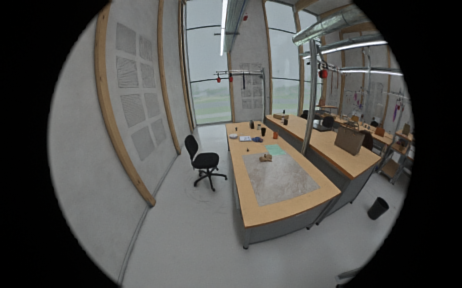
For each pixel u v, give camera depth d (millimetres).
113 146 929
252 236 748
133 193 1133
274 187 854
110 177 811
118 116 1025
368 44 881
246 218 632
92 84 556
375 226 482
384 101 2414
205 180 2028
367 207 799
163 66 2056
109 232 529
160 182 1897
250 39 3986
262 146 1543
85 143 537
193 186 1885
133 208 1041
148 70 1622
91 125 615
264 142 1654
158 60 1925
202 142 3676
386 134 1387
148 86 1695
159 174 1933
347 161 772
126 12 579
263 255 801
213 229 1152
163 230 1068
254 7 3164
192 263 732
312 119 1064
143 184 1306
